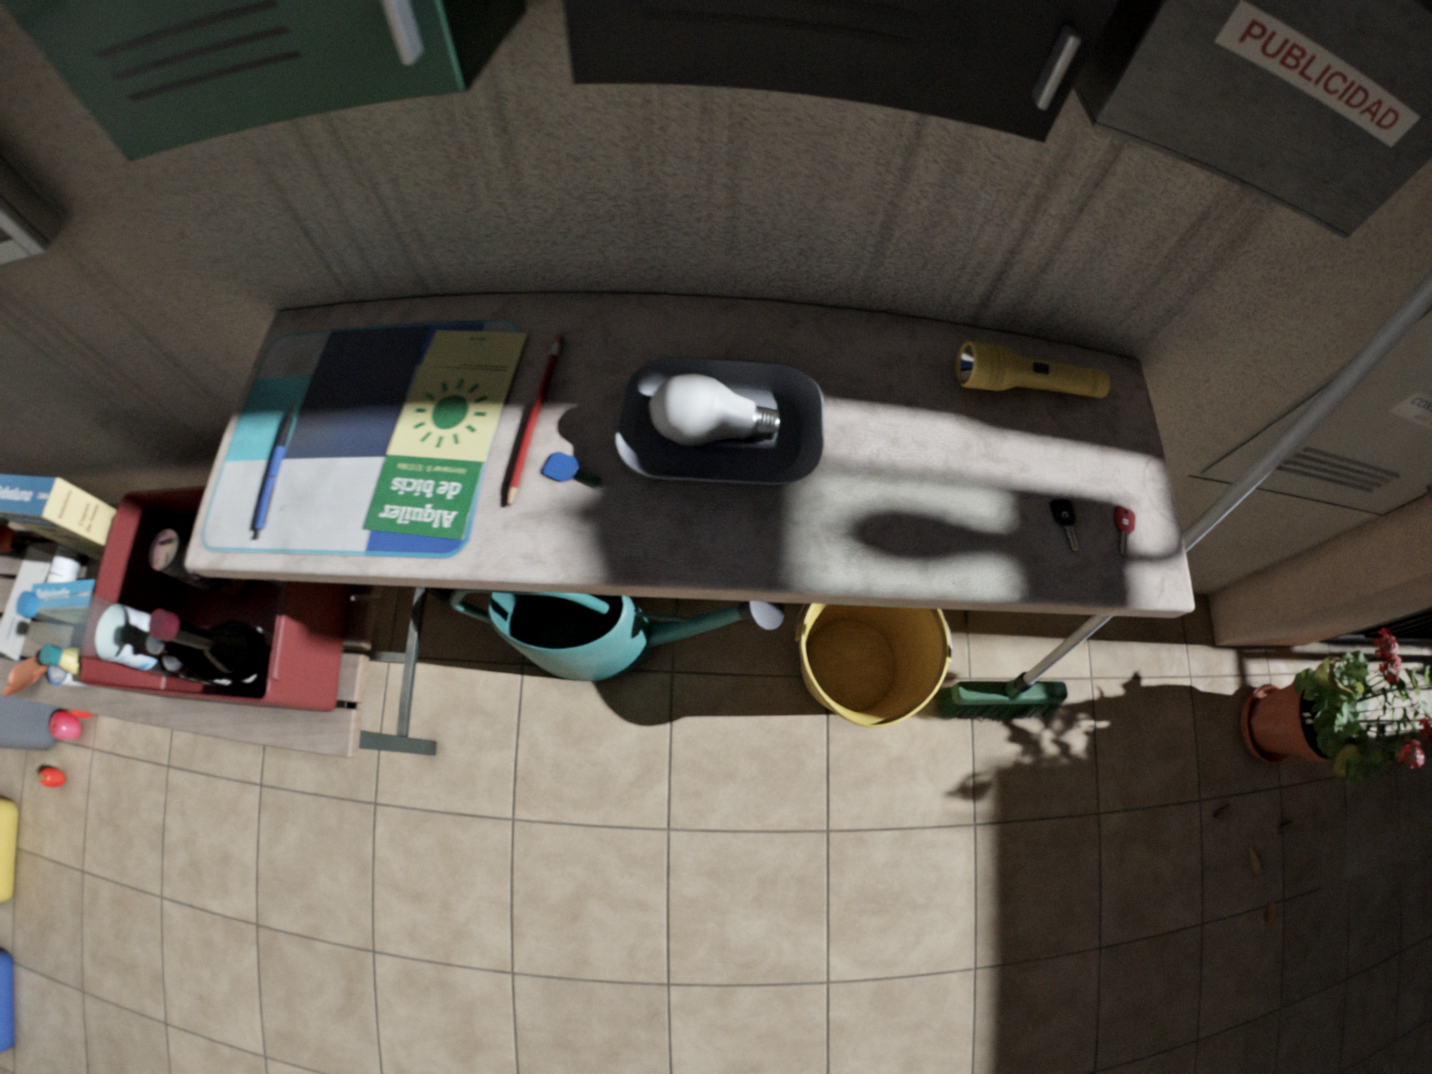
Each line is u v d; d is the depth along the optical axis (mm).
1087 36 210
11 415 496
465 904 1060
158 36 138
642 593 479
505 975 1033
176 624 462
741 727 1259
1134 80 260
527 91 322
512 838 1118
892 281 534
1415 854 1440
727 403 461
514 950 1052
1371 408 638
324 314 482
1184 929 1270
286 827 1021
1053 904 1247
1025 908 1236
